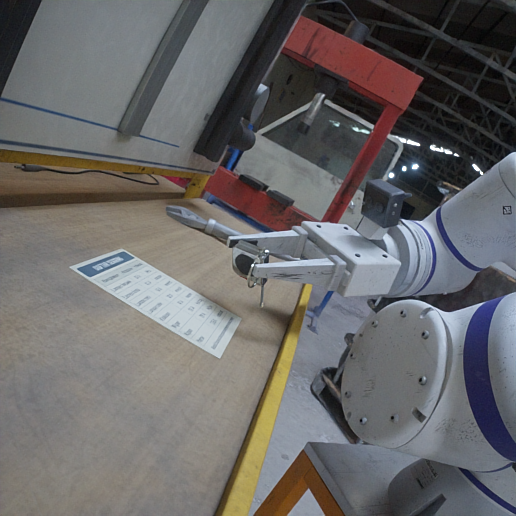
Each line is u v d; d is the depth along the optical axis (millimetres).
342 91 16003
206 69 590
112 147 477
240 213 3196
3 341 223
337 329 3301
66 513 152
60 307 286
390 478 612
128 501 173
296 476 598
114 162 501
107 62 380
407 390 387
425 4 7336
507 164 446
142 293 376
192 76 563
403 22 8373
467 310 396
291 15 664
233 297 491
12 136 319
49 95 333
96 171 699
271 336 441
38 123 340
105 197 622
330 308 3786
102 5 328
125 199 690
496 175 455
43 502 151
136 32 393
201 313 403
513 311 338
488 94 11439
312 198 3045
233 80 696
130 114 460
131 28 382
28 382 206
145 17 392
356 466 601
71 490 163
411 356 402
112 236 467
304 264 410
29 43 282
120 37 376
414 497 521
